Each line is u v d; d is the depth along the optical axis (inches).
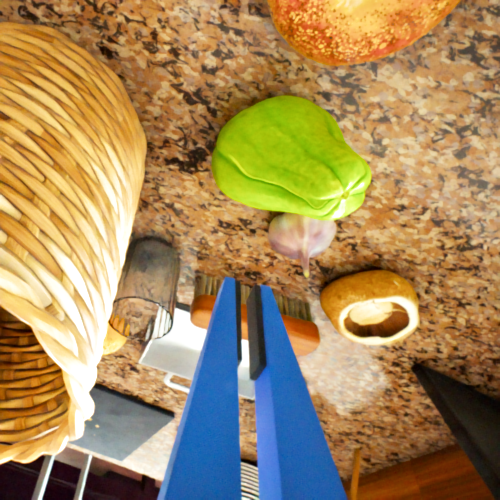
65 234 8.08
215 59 12.77
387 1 9.87
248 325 5.19
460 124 12.78
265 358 4.51
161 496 3.50
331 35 10.31
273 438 3.85
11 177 7.52
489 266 15.96
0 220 6.82
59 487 95.54
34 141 8.65
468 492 22.70
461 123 12.76
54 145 9.08
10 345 14.03
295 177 10.13
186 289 19.70
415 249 16.03
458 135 13.00
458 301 17.35
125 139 12.35
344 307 16.36
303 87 12.86
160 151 15.16
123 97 13.45
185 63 13.00
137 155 13.67
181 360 23.31
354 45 10.47
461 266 16.18
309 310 18.57
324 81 12.64
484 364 19.56
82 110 10.84
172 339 22.28
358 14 9.99
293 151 10.34
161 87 13.62
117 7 12.29
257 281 18.57
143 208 17.00
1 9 12.89
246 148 11.41
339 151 9.68
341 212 10.00
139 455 33.27
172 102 13.89
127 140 12.93
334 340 20.27
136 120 13.95
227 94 13.40
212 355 4.38
